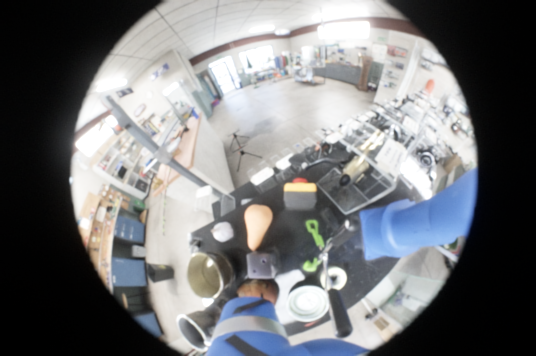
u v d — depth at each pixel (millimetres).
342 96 2618
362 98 2426
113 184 1049
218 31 1749
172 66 1723
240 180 1609
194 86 2776
